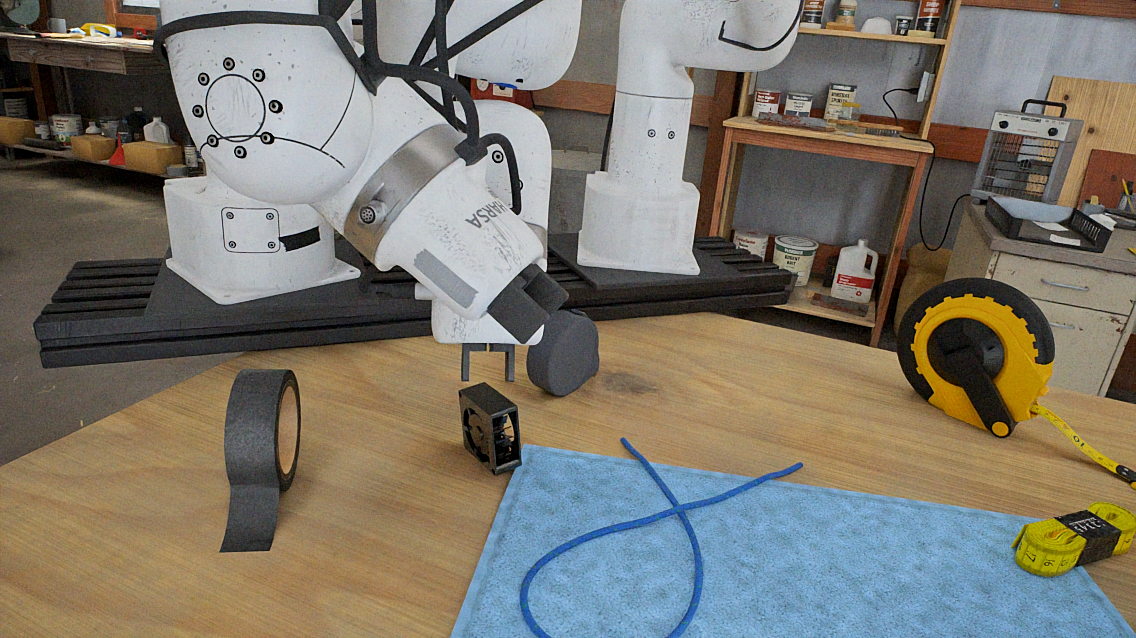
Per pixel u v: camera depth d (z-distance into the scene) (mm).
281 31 259
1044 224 2183
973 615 364
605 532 400
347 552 377
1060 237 2023
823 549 405
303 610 338
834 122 2808
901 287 2998
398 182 311
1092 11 2624
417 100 333
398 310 624
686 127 716
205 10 260
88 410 2025
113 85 4826
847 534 420
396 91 325
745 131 2795
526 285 357
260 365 567
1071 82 2741
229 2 258
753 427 539
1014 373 540
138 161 3952
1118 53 2663
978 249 2181
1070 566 399
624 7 687
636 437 512
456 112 427
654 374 611
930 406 596
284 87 264
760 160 3320
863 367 661
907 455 518
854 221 3245
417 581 362
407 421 507
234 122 266
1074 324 1954
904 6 2892
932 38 2646
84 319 528
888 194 3151
